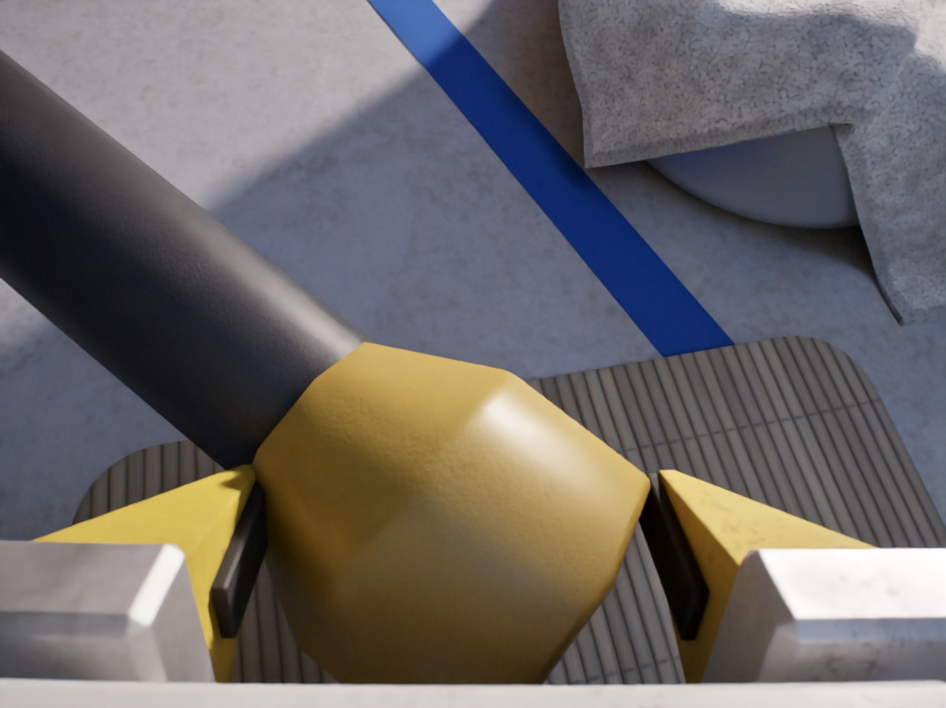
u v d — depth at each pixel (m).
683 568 0.084
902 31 0.164
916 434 0.206
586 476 0.091
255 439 0.099
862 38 0.164
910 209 0.195
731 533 0.080
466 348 0.209
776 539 0.078
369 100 0.255
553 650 0.079
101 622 0.058
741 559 0.073
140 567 0.064
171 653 0.064
